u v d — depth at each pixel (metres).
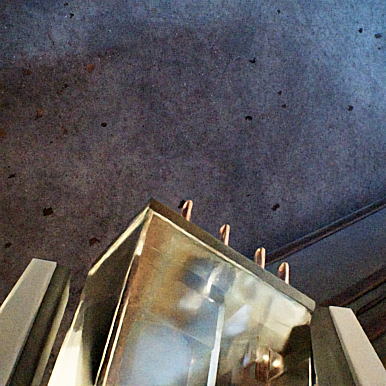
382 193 1.291
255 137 1.111
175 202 1.028
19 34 0.883
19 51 0.884
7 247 0.882
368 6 1.262
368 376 0.064
